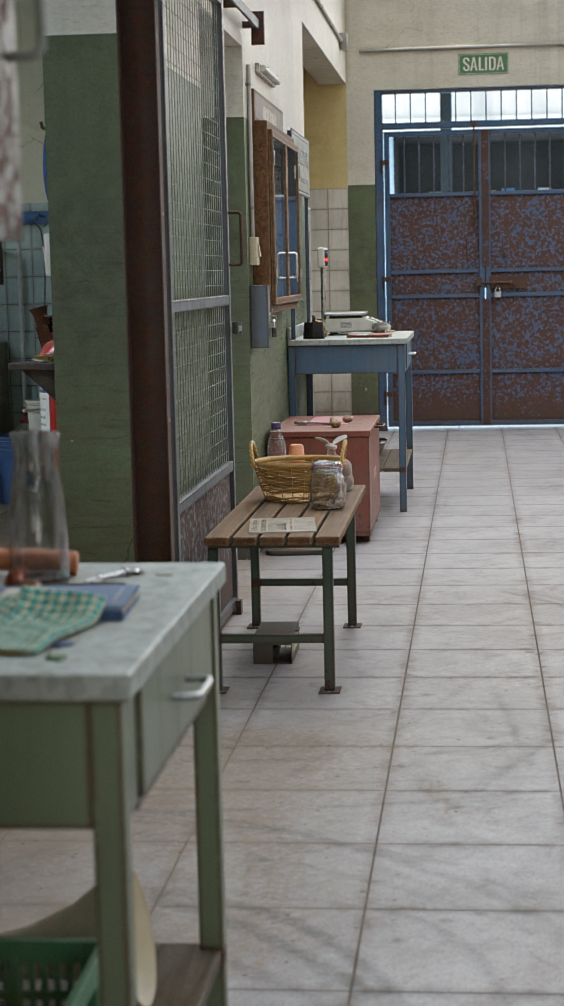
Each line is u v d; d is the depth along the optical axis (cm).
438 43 1343.4
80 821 194.5
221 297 626.9
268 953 325.6
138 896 255.1
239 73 749.2
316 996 305.8
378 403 1381.5
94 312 495.1
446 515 900.9
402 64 1347.9
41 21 162.0
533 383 1371.5
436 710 502.4
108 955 195.7
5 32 162.8
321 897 354.2
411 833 393.1
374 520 844.2
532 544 800.0
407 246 1367.7
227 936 334.4
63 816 194.6
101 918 195.3
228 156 754.0
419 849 382.2
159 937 334.7
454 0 1338.4
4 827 195.4
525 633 605.5
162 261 491.5
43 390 548.6
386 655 575.9
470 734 475.7
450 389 1378.2
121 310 494.3
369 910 346.3
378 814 407.4
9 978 231.1
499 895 353.0
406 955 323.2
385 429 1384.0
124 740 193.7
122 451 499.2
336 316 962.5
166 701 218.7
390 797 420.4
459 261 1365.4
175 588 242.1
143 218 495.0
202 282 593.2
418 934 333.2
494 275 1364.1
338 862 374.9
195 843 389.6
